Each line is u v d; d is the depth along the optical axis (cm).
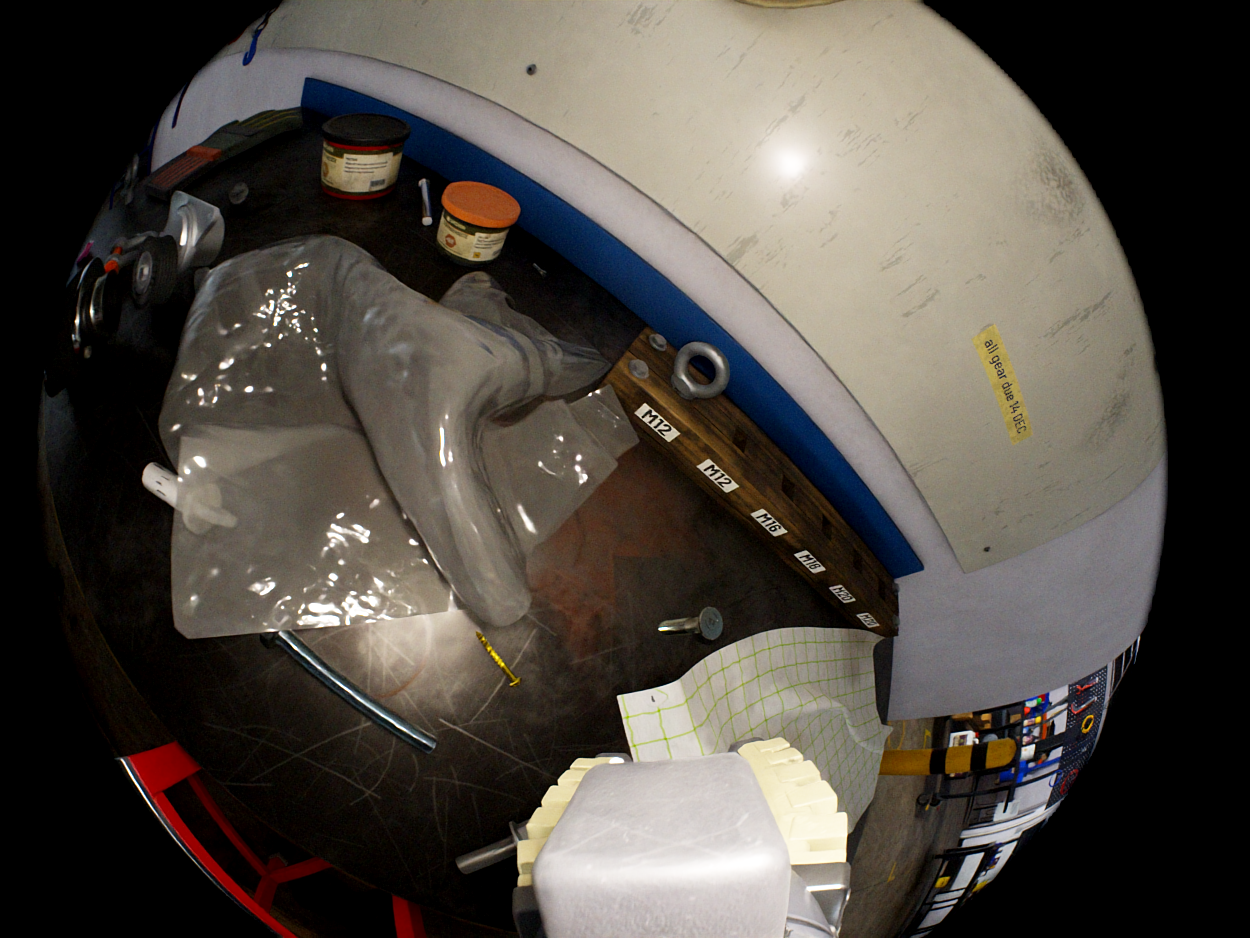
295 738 12.0
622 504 28.7
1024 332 18.1
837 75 13.7
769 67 15.7
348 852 10.0
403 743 14.9
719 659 26.7
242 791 8.5
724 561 31.7
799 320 30.2
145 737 26.0
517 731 18.1
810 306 28.8
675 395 30.6
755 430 35.0
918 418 29.9
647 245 35.6
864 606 35.3
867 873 107.2
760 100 18.1
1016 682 52.2
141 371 12.4
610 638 23.5
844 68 12.9
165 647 9.4
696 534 31.3
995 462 27.1
